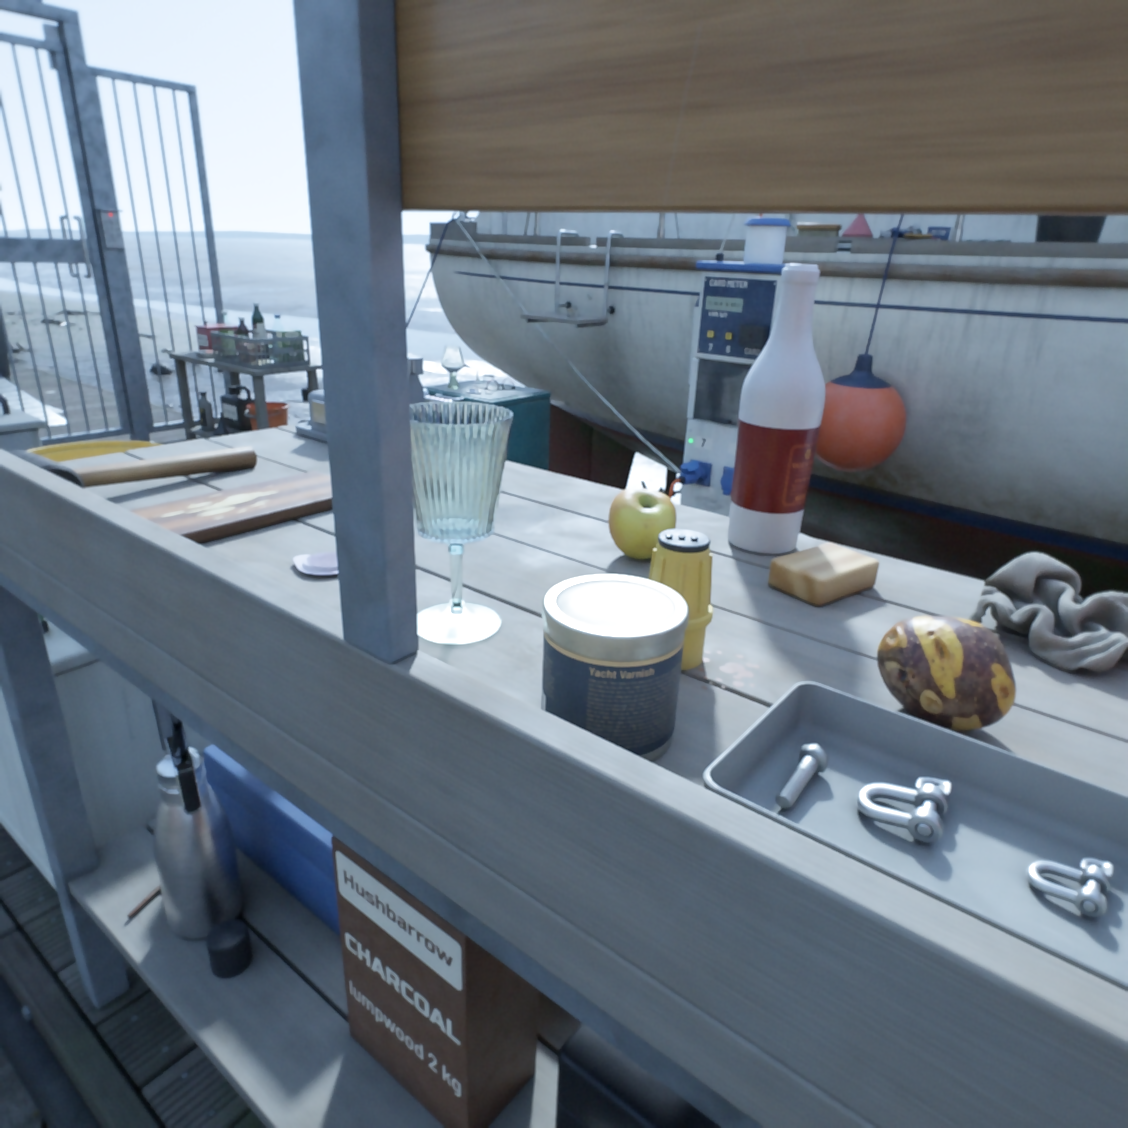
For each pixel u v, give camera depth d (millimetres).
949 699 483
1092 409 2359
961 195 199
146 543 537
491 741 354
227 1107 1090
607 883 330
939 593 731
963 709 482
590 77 255
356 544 378
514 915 381
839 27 206
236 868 1059
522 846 361
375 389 337
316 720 453
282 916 1080
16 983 1261
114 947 1210
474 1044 759
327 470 1046
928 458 2801
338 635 417
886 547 3437
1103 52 175
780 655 604
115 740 1294
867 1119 278
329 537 809
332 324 343
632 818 310
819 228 2852
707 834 288
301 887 1079
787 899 272
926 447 2777
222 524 789
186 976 987
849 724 487
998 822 427
